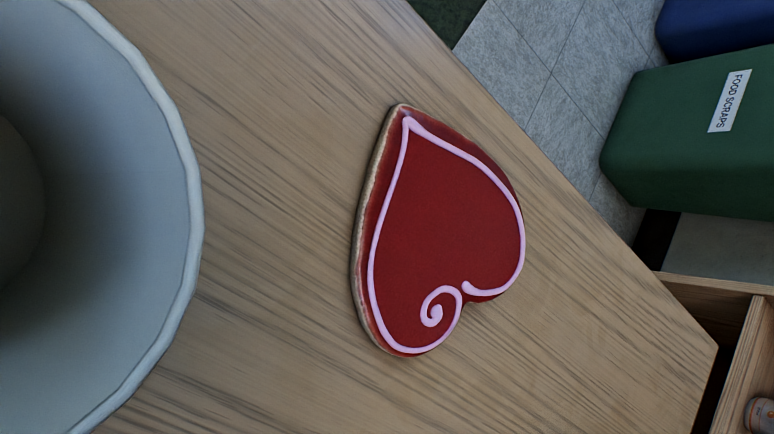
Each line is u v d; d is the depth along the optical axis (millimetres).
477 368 301
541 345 330
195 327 213
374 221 248
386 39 253
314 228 239
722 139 1367
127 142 122
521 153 309
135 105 110
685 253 1621
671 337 415
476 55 1313
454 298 278
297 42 229
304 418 242
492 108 294
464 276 281
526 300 320
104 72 110
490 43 1336
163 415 208
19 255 176
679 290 1243
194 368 214
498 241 293
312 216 238
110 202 138
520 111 1410
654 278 396
